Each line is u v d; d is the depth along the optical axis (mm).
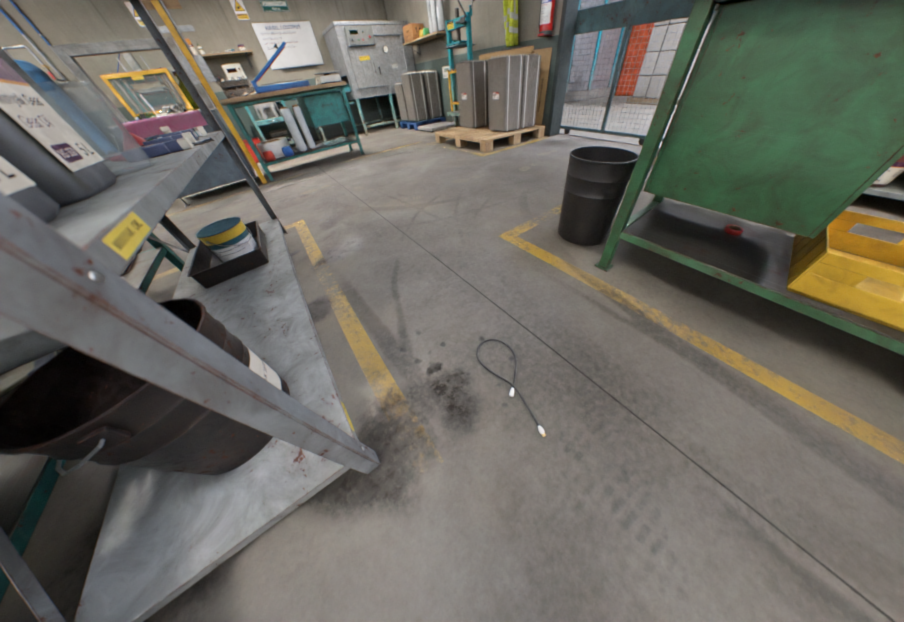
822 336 727
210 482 488
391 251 1332
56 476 464
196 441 408
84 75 1775
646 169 761
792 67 468
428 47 4007
